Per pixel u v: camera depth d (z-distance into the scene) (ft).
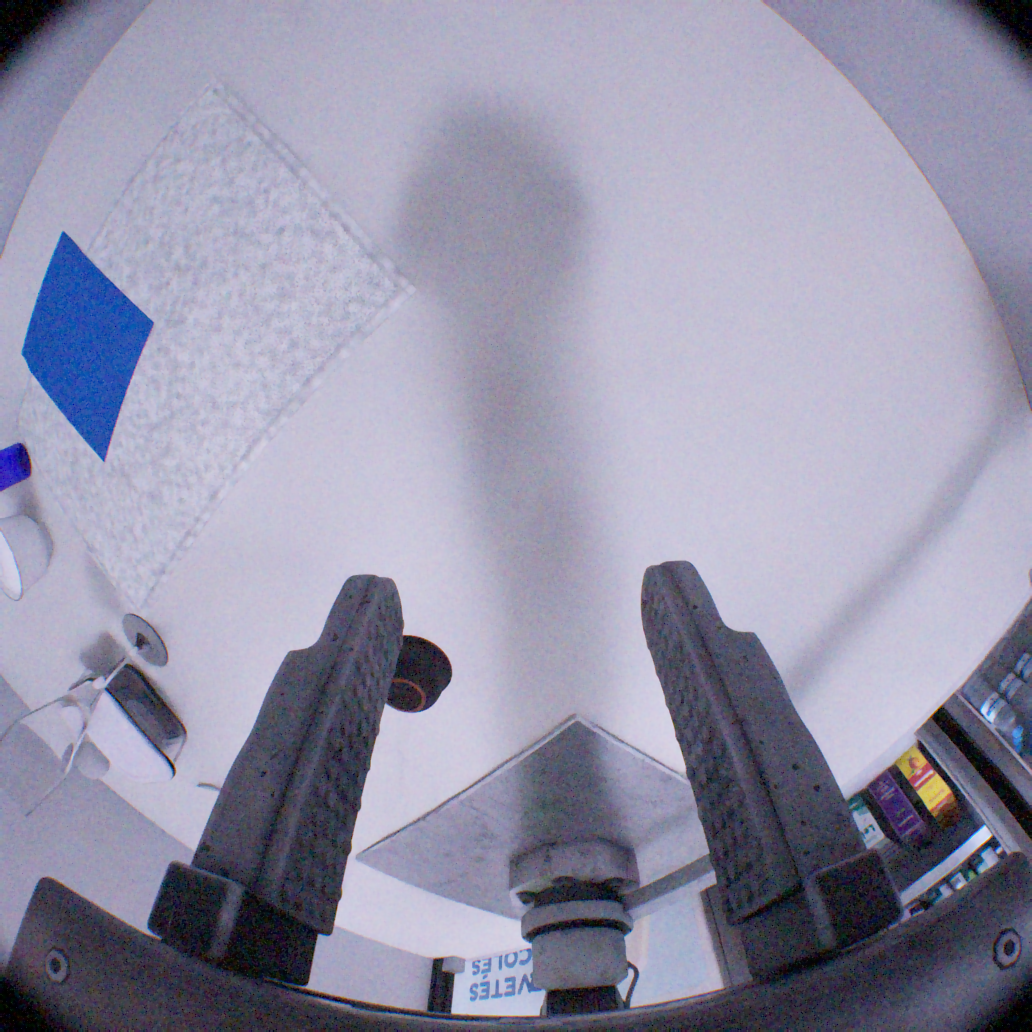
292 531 1.042
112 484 0.984
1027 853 0.930
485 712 1.234
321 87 0.653
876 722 1.311
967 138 0.422
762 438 0.948
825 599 1.101
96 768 1.354
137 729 1.092
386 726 1.268
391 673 0.299
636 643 1.144
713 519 1.020
